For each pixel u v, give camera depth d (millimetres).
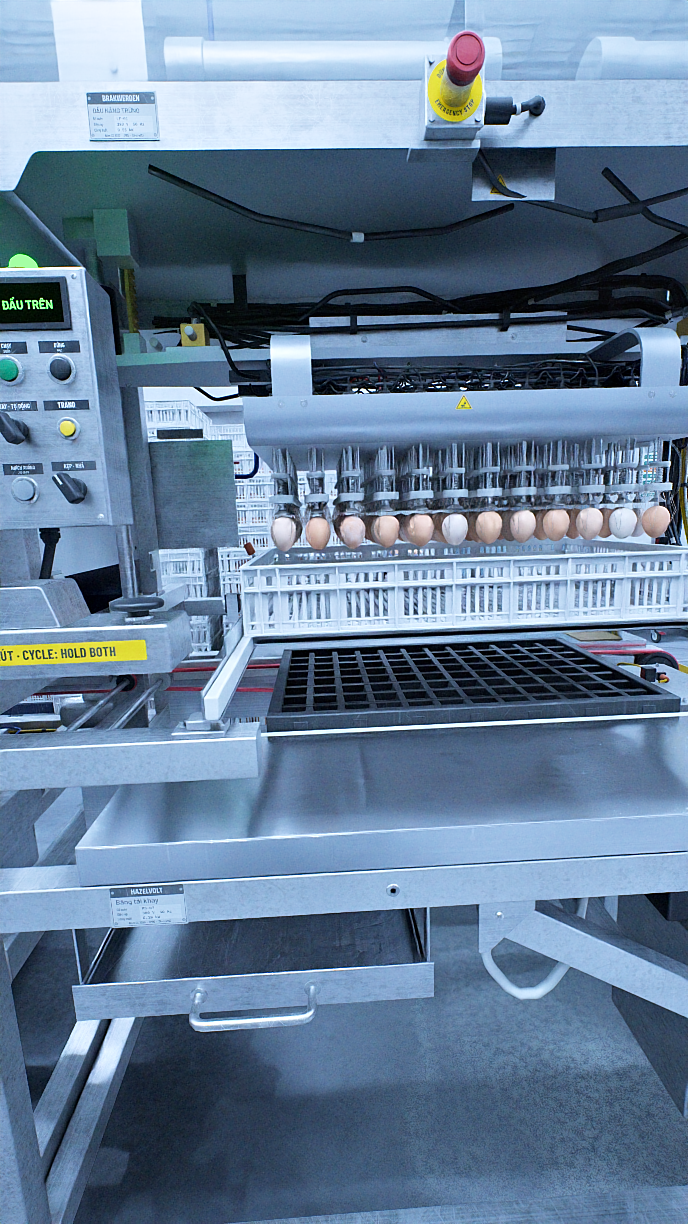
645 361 842
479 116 674
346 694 1095
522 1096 1229
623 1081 1253
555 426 861
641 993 714
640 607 933
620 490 946
